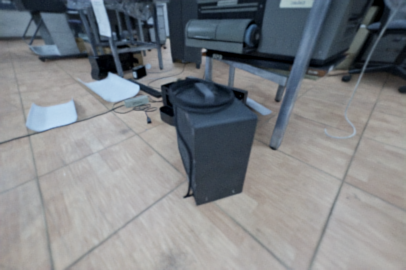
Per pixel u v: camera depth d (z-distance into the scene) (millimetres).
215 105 395
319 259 409
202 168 430
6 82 1562
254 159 695
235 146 422
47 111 1071
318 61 545
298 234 454
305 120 958
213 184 481
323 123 929
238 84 1486
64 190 576
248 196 551
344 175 622
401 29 1200
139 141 803
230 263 401
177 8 1809
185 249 425
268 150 742
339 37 541
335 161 683
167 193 563
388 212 508
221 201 537
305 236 450
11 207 530
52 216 502
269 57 650
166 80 1596
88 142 799
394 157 703
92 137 833
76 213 507
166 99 1006
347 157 702
